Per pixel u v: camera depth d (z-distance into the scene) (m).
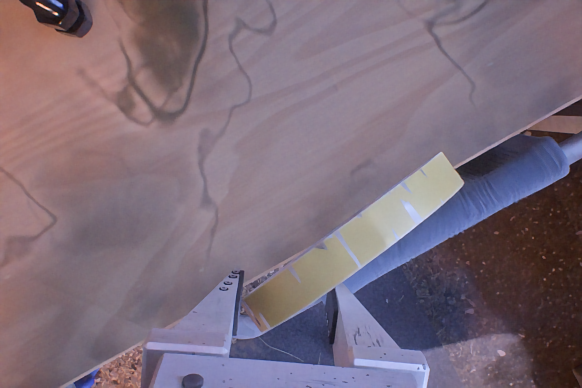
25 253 0.516
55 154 0.506
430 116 0.521
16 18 0.491
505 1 0.512
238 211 0.522
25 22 0.492
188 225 0.521
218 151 0.514
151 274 0.525
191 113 0.508
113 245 0.519
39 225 0.513
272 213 0.524
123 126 0.507
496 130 0.526
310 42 0.507
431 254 1.424
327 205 0.526
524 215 1.425
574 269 1.454
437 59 0.515
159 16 0.496
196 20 0.498
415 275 1.428
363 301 1.430
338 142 0.519
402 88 0.516
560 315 1.463
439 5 0.509
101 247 0.519
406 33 0.510
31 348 0.527
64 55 0.497
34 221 0.513
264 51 0.505
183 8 0.497
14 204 0.510
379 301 1.433
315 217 0.527
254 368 0.206
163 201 0.517
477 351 1.463
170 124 0.509
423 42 0.512
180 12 0.497
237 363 0.208
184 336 0.222
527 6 0.514
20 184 0.508
